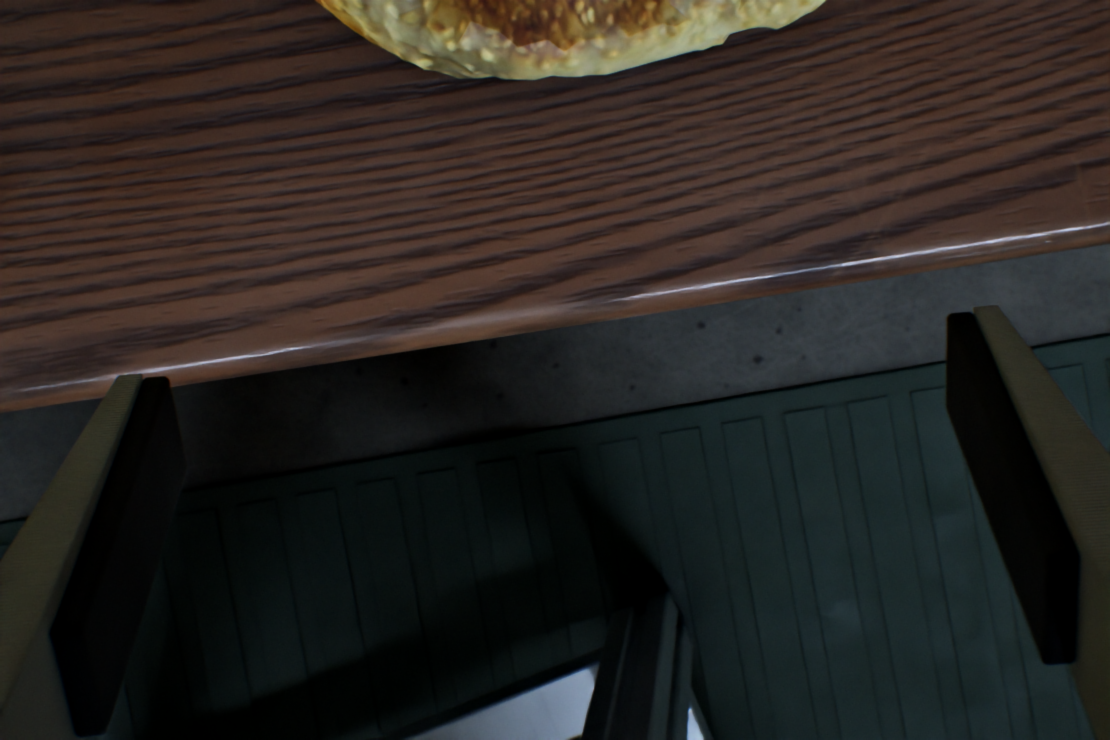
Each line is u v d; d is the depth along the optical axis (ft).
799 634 4.084
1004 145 1.089
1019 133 1.088
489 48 1.026
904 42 1.089
